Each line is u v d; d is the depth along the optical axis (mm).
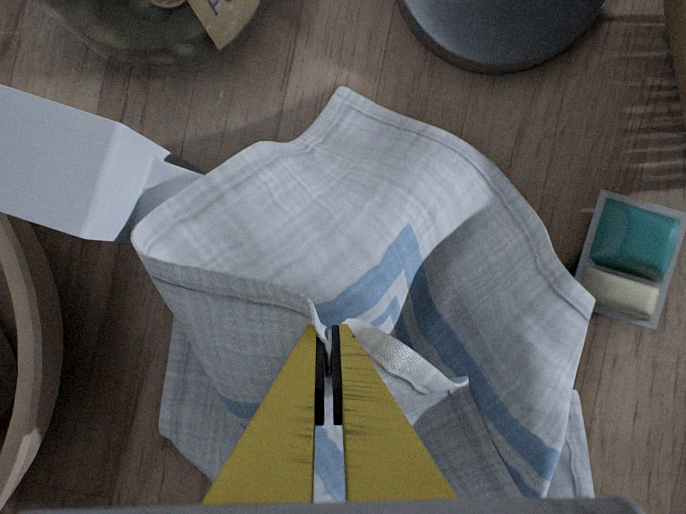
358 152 253
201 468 266
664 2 254
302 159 231
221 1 229
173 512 61
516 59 260
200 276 169
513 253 250
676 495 272
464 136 274
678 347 272
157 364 276
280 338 168
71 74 277
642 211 252
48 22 278
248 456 102
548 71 273
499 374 243
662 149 272
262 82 276
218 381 202
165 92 277
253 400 201
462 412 258
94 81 277
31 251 223
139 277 277
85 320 277
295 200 207
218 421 269
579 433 271
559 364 238
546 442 249
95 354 277
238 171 201
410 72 275
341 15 275
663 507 272
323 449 246
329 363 145
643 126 272
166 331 276
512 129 274
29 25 278
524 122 273
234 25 252
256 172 203
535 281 228
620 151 273
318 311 217
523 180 273
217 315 175
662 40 272
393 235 218
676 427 272
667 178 272
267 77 276
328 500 256
